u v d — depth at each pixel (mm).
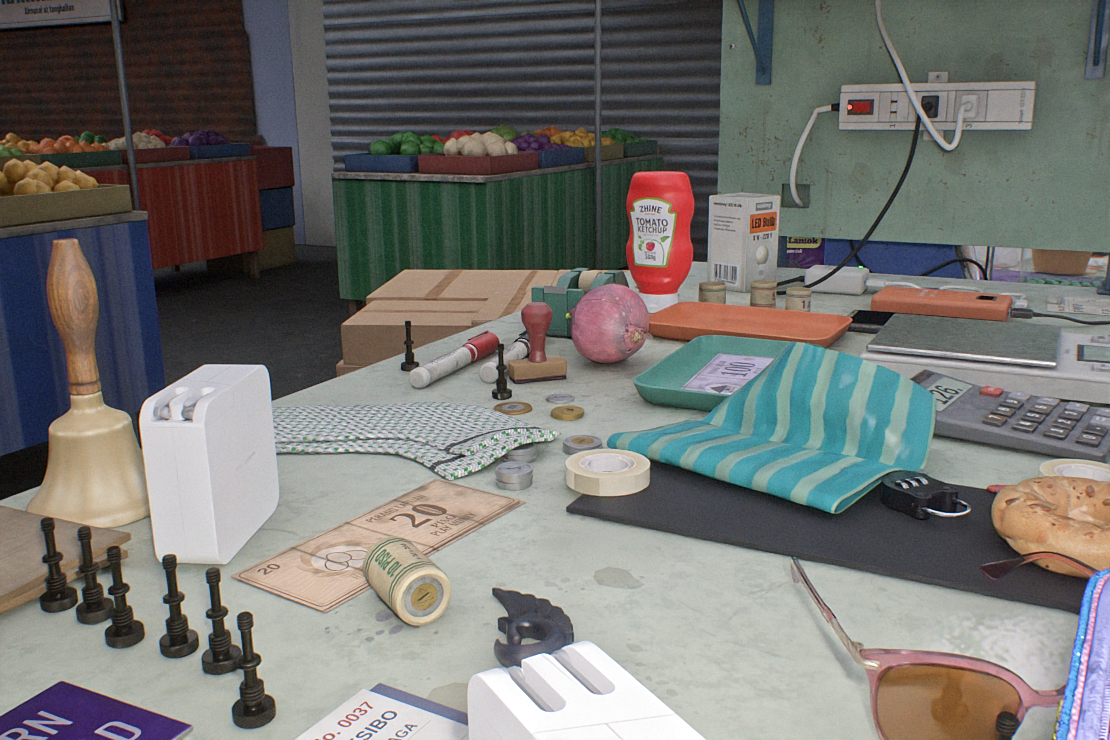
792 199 1361
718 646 437
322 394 826
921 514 554
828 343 938
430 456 664
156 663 429
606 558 523
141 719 366
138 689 410
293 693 406
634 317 876
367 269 4459
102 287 2757
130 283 2836
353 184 4386
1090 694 191
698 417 754
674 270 1105
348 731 369
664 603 475
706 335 937
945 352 812
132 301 2849
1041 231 1218
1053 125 1186
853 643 356
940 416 696
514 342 923
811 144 1323
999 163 1222
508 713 243
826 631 448
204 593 491
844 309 1134
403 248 4339
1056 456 656
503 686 251
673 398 770
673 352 875
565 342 995
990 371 794
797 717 386
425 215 4245
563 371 858
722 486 607
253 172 6026
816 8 1281
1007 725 309
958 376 806
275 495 589
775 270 1268
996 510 522
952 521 552
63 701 378
